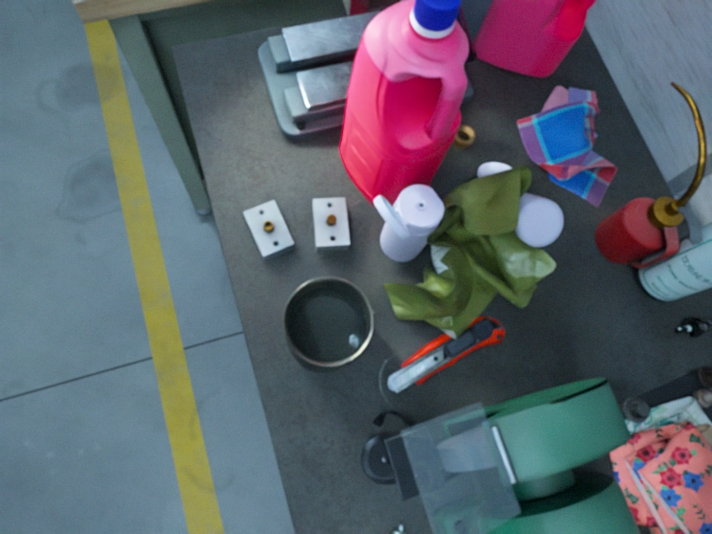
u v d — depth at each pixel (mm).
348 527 562
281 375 603
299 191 673
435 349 614
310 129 681
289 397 597
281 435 584
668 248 593
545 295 659
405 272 653
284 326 534
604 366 638
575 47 779
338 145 698
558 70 764
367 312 551
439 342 617
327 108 667
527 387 622
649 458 585
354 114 546
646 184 719
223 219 654
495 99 740
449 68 435
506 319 645
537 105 743
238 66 721
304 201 670
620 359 642
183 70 712
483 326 618
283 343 614
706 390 625
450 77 438
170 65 973
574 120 694
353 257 653
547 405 397
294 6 929
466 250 621
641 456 587
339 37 686
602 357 641
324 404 598
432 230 567
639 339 652
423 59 433
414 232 560
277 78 700
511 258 591
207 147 681
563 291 662
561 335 645
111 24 791
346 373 610
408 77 454
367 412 599
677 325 661
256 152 685
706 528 563
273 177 676
